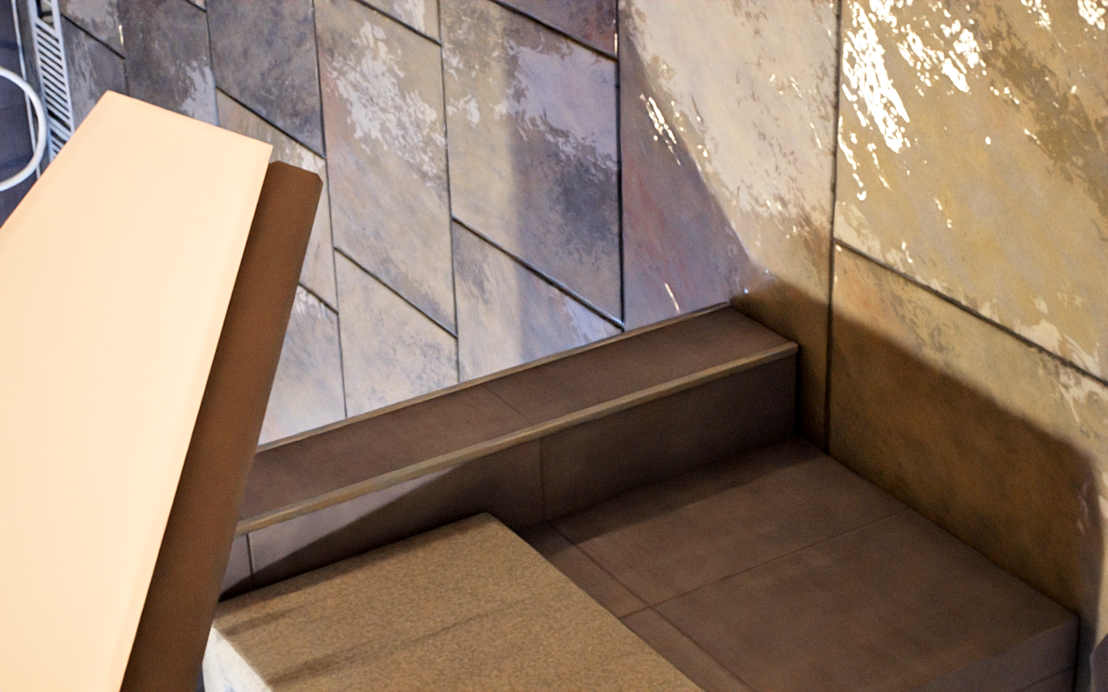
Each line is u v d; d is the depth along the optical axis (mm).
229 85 3354
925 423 2107
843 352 2188
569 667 1873
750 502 2177
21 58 4177
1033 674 1981
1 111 4200
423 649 1903
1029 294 1929
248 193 73
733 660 1944
